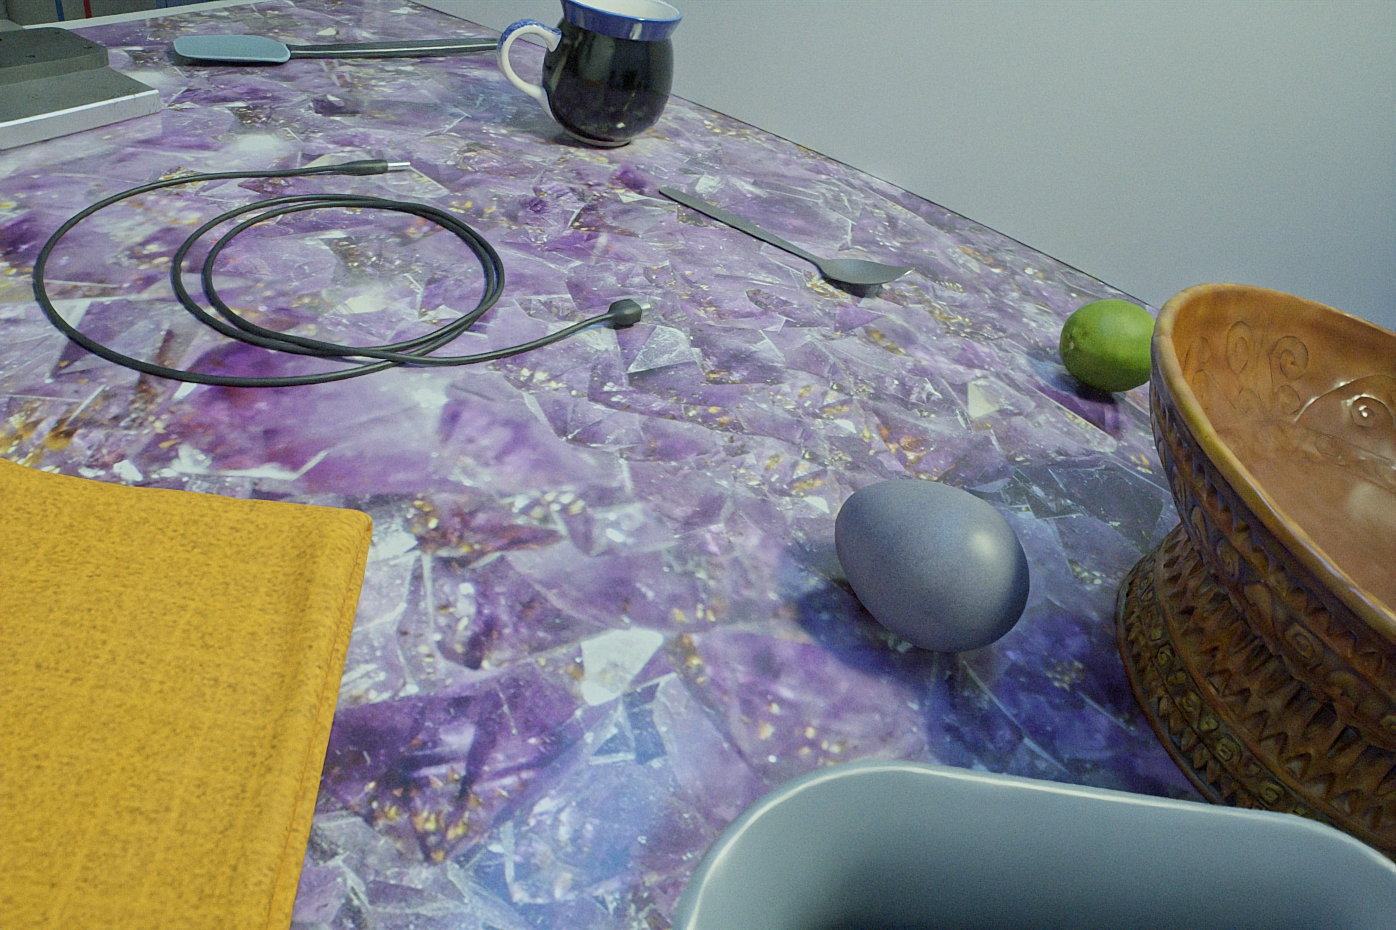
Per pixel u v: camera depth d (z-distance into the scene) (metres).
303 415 0.355
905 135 0.705
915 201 0.714
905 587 0.304
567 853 0.244
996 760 0.303
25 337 0.349
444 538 0.323
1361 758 0.269
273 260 0.436
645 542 0.346
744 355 0.466
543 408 0.394
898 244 0.633
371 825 0.236
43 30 0.550
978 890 0.124
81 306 0.374
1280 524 0.229
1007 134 0.665
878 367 0.490
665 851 0.252
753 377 0.452
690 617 0.323
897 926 0.127
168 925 0.189
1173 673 0.325
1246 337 0.386
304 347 0.382
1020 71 0.637
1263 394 0.389
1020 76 0.638
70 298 0.376
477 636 0.294
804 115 0.736
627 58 0.585
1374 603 0.208
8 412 0.315
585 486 0.362
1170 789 0.309
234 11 0.737
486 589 0.310
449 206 0.521
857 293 0.554
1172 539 0.373
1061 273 0.675
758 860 0.110
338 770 0.246
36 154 0.469
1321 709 0.275
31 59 0.508
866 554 0.317
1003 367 0.527
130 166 0.481
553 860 0.242
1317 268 0.598
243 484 0.319
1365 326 0.392
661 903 0.239
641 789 0.266
